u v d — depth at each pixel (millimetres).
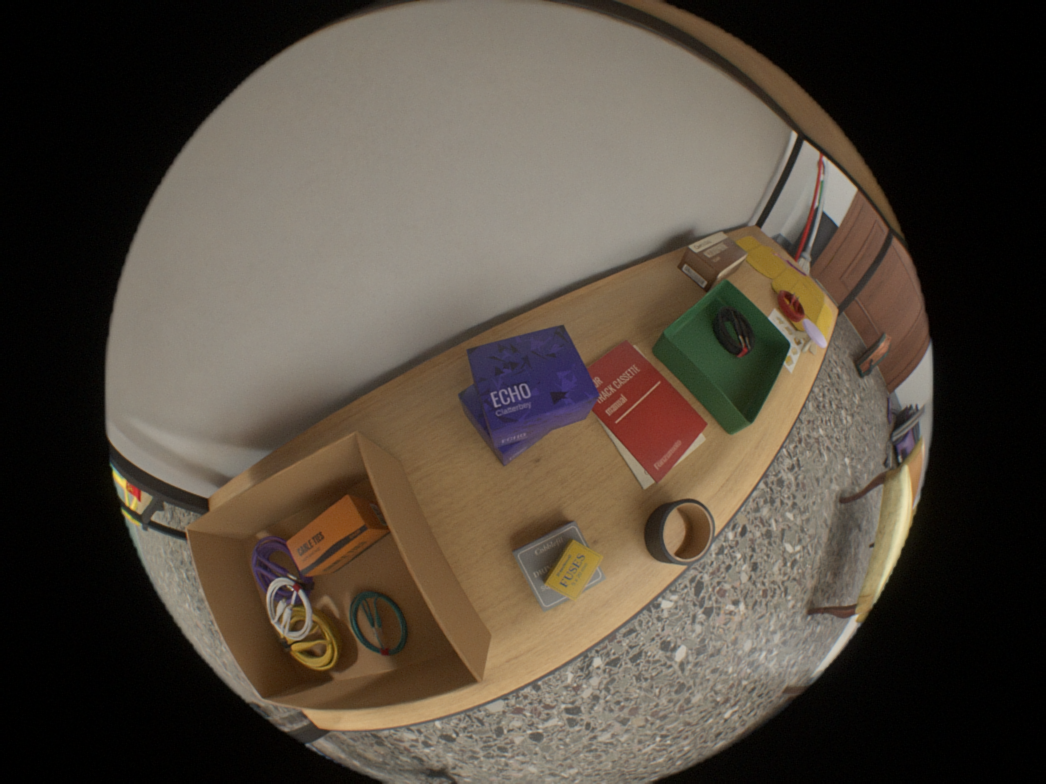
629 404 445
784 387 481
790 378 493
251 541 313
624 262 647
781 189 635
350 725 180
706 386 424
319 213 223
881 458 666
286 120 120
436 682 190
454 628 213
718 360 499
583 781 223
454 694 248
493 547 354
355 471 345
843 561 491
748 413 429
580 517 375
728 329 539
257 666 147
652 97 270
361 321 375
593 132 306
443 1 70
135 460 158
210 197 118
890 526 230
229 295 210
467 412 395
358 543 294
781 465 696
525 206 374
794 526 600
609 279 587
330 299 315
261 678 132
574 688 444
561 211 416
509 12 109
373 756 238
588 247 530
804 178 821
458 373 471
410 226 306
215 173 103
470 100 205
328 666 225
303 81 94
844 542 529
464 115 219
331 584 307
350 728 175
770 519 620
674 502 339
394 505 275
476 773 263
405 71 144
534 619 310
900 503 220
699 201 582
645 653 481
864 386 867
